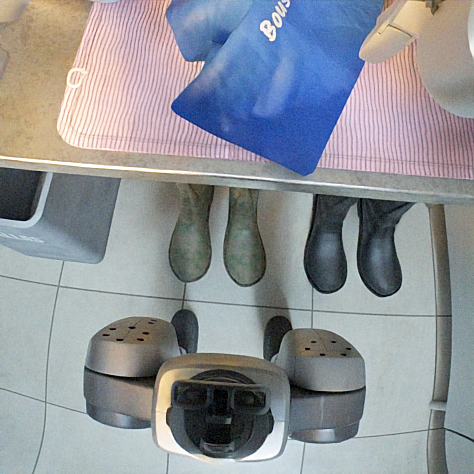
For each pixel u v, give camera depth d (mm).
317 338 545
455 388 912
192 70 406
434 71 208
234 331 1118
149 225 1233
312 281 1157
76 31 426
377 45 323
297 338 554
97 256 1133
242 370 417
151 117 383
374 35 317
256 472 945
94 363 466
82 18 434
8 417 966
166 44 418
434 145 380
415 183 367
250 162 371
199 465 949
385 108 394
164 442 378
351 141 379
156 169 365
